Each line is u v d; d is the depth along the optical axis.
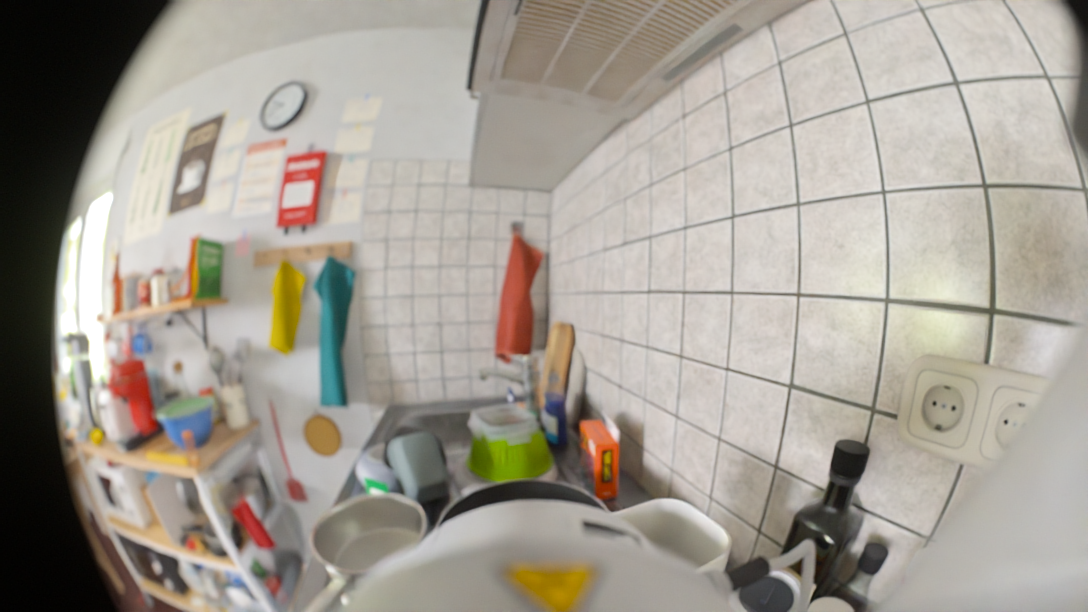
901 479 0.198
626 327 0.648
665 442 0.540
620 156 0.633
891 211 0.200
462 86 0.879
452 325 1.039
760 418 0.357
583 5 0.252
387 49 0.683
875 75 0.168
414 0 0.550
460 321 1.050
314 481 0.817
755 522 0.356
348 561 0.270
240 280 0.599
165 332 0.373
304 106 0.582
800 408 0.307
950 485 0.153
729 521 0.398
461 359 1.069
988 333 0.133
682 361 0.491
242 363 0.621
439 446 0.586
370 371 0.915
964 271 0.148
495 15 0.252
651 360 0.570
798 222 0.294
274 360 0.716
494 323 1.109
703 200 0.423
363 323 0.884
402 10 0.578
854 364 0.250
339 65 0.602
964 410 0.146
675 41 0.324
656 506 0.247
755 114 0.314
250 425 0.617
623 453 0.684
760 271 0.348
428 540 0.064
